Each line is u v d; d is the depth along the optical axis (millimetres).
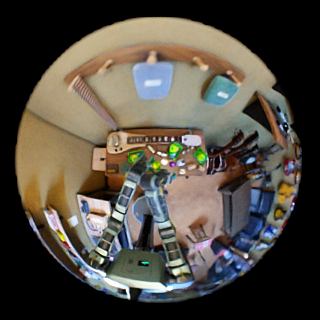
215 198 1443
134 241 1318
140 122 661
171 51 126
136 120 626
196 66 184
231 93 212
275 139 127
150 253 313
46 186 277
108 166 702
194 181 1475
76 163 726
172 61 179
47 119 242
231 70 127
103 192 1139
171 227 367
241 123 518
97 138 903
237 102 310
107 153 720
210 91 249
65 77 92
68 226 379
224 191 1240
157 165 610
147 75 199
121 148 673
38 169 208
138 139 679
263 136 601
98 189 1088
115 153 691
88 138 856
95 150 1043
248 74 94
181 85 303
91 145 1014
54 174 398
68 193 544
